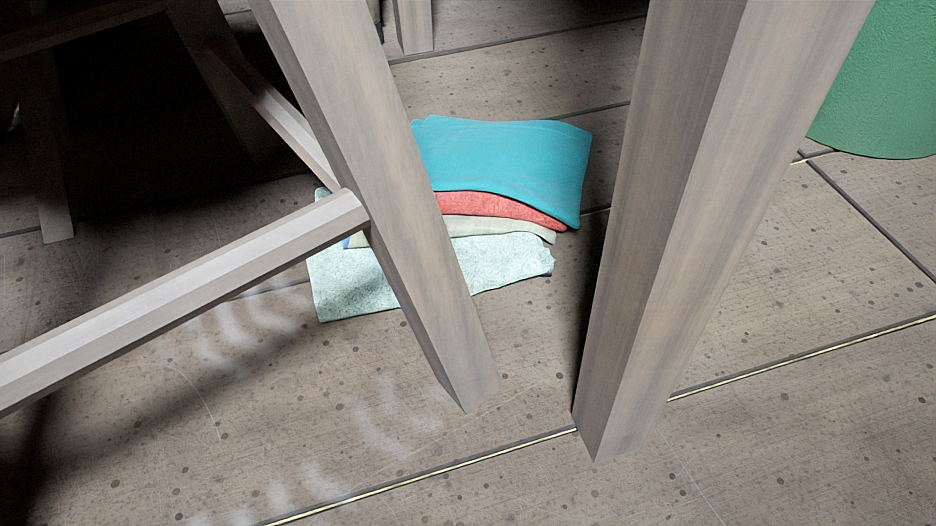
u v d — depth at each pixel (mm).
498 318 480
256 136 577
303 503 389
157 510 388
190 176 599
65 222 547
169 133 645
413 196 295
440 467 404
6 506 391
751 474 394
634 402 343
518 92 681
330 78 238
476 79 699
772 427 415
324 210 283
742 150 205
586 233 538
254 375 451
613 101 666
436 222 313
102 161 617
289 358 460
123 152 625
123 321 246
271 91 429
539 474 397
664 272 248
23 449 416
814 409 423
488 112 658
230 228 551
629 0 814
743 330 468
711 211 226
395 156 276
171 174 601
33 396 237
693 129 197
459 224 505
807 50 180
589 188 576
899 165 588
